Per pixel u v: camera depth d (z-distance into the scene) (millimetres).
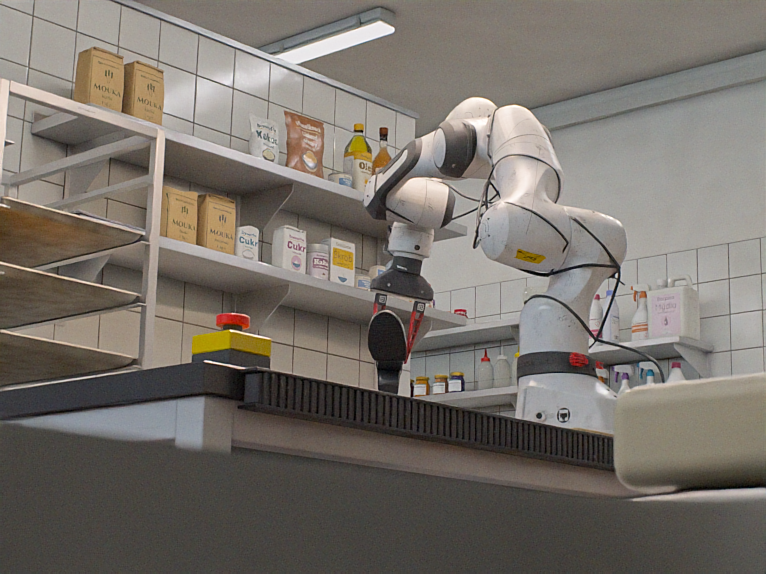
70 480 219
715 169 6535
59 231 3427
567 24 6270
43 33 4245
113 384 1792
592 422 2335
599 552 297
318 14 6237
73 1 4339
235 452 243
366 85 7026
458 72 6836
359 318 4960
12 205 3262
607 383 6706
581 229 2473
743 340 6289
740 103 6508
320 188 4616
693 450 627
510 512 287
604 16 6178
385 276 3197
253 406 1697
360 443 1871
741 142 6471
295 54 6447
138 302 3496
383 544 262
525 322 2455
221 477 239
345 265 4805
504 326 6844
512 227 2431
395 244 3202
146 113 4242
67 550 216
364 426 1828
